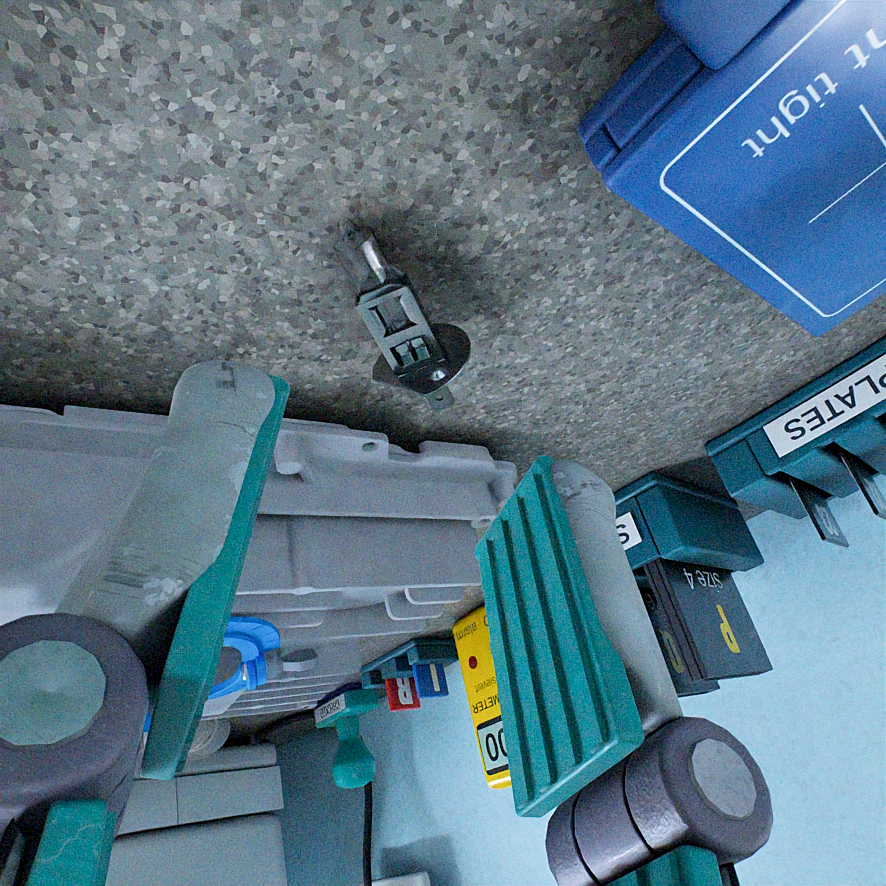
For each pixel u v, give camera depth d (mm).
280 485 175
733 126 102
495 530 105
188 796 475
